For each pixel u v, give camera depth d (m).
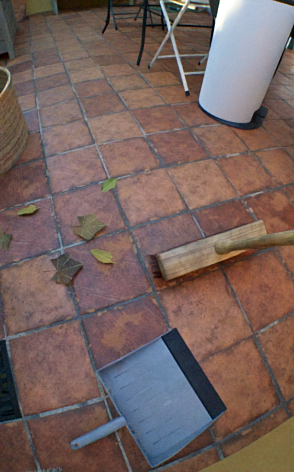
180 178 0.805
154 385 0.496
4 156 0.760
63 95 1.083
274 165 0.875
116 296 0.602
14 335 0.541
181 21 2.088
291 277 0.639
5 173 0.804
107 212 0.727
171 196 0.765
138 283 0.621
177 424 0.453
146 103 1.047
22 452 0.405
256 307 0.594
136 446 0.430
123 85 1.141
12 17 1.586
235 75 0.792
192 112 1.026
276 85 1.310
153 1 2.627
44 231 0.687
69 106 1.026
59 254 0.653
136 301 0.598
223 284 0.625
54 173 0.802
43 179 0.788
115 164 0.829
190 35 1.766
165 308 0.592
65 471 0.393
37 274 0.622
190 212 0.738
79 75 1.209
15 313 0.567
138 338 0.553
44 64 1.322
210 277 0.635
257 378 0.504
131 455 0.419
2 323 0.552
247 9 0.571
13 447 0.408
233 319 0.579
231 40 0.692
